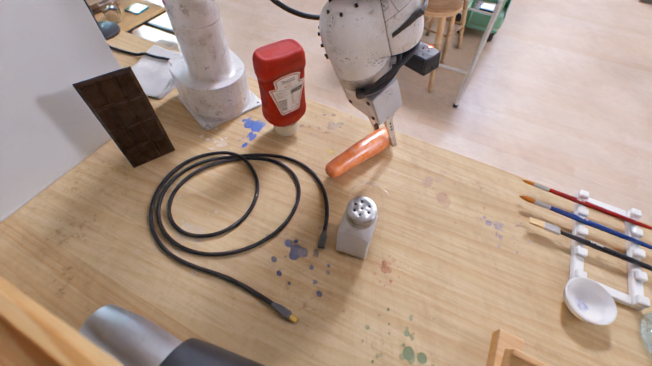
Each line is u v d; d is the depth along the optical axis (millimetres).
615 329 419
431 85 1864
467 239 491
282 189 536
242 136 607
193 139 598
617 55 2211
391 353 393
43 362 113
